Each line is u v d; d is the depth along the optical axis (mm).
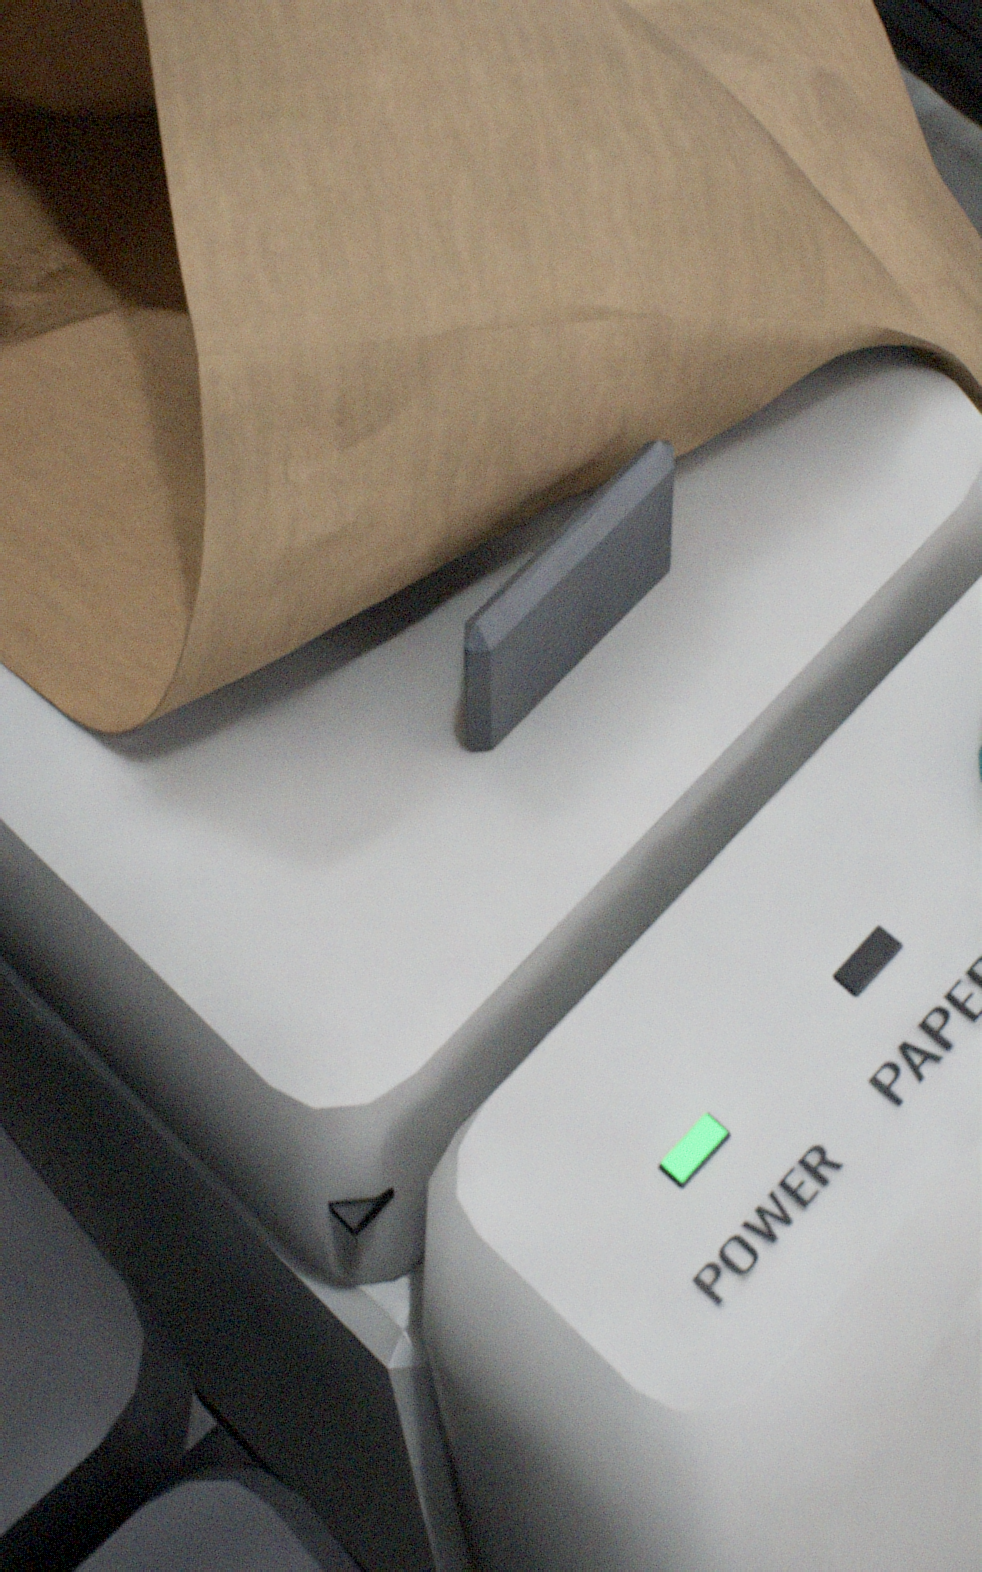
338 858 457
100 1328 427
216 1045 451
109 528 492
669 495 463
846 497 476
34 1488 418
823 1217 419
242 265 450
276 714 472
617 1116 430
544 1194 426
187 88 453
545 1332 418
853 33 558
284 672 475
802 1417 411
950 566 479
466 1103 449
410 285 452
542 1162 428
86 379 507
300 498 448
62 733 475
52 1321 427
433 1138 447
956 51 671
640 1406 410
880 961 436
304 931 452
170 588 485
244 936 453
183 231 451
